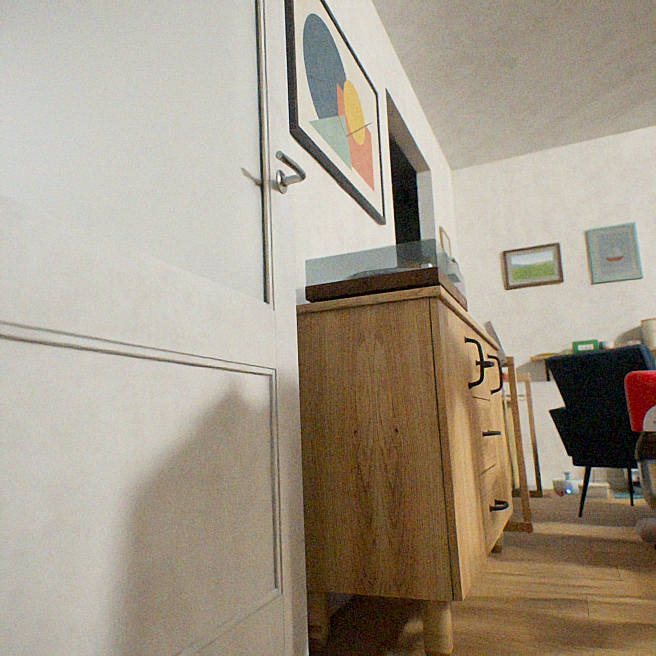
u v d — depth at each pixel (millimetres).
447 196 4299
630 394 2219
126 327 728
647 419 2143
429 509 1205
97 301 685
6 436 567
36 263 607
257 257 1139
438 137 4047
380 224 2445
